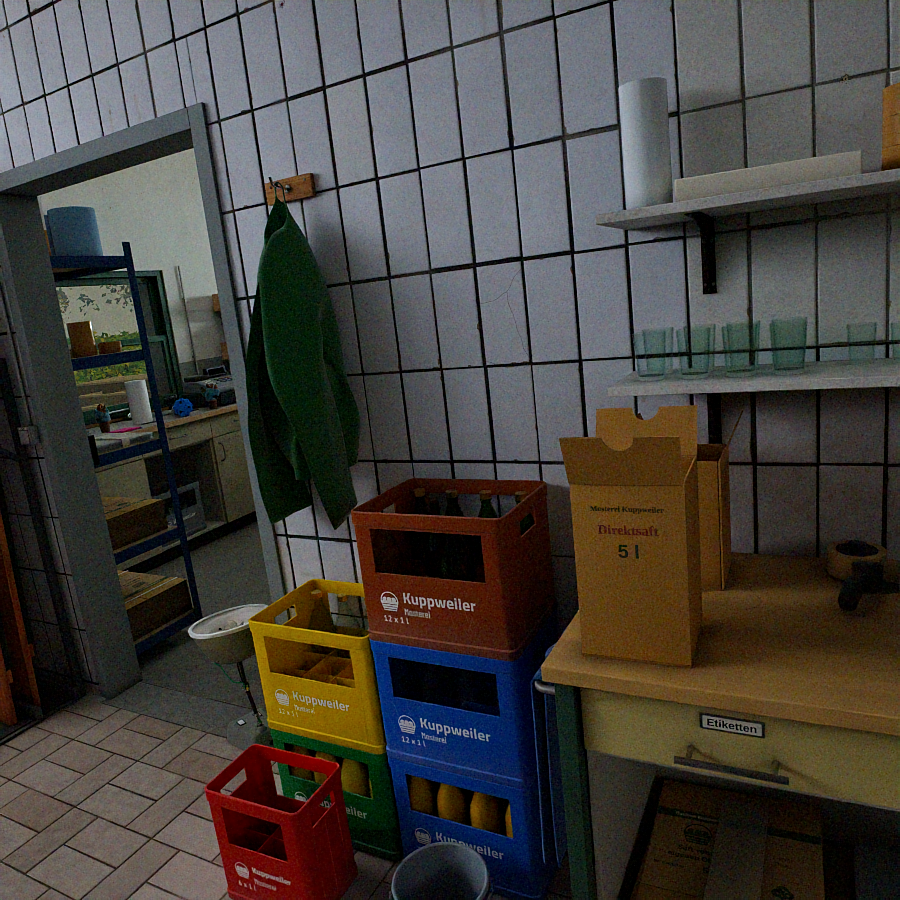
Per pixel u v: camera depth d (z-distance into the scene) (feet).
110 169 7.687
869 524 4.683
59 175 7.656
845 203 4.320
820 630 3.851
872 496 4.636
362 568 5.460
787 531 4.940
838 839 5.161
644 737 3.790
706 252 4.636
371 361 6.232
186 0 6.248
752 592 4.408
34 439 8.733
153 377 10.453
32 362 8.503
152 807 7.164
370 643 5.613
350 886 5.894
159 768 7.824
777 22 4.258
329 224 6.101
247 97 6.189
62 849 6.673
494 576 4.912
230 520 16.294
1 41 7.502
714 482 4.342
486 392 5.788
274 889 5.559
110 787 7.559
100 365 9.673
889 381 3.738
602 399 5.342
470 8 5.104
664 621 3.641
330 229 6.109
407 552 6.134
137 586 11.098
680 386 4.257
